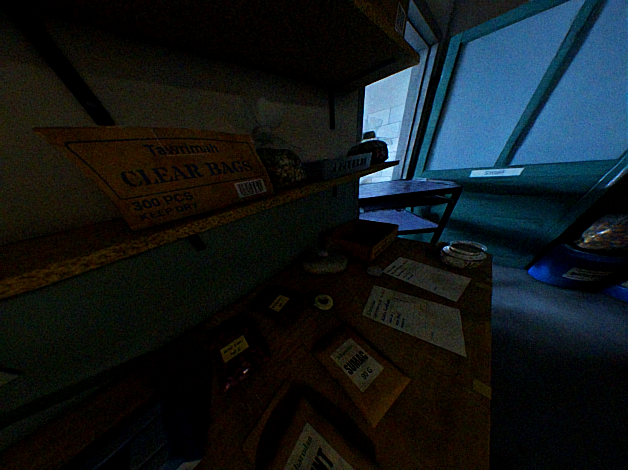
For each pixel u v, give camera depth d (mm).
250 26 259
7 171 218
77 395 356
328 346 370
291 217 633
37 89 213
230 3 219
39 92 214
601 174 934
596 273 1060
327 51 349
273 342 421
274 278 659
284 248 669
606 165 904
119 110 264
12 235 236
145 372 397
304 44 318
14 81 201
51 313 289
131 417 324
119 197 176
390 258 672
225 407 318
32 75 208
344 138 692
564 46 797
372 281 569
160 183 189
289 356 385
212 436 285
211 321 508
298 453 239
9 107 205
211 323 502
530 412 700
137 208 187
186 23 238
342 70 438
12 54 196
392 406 288
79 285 301
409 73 1244
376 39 335
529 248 1302
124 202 179
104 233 208
